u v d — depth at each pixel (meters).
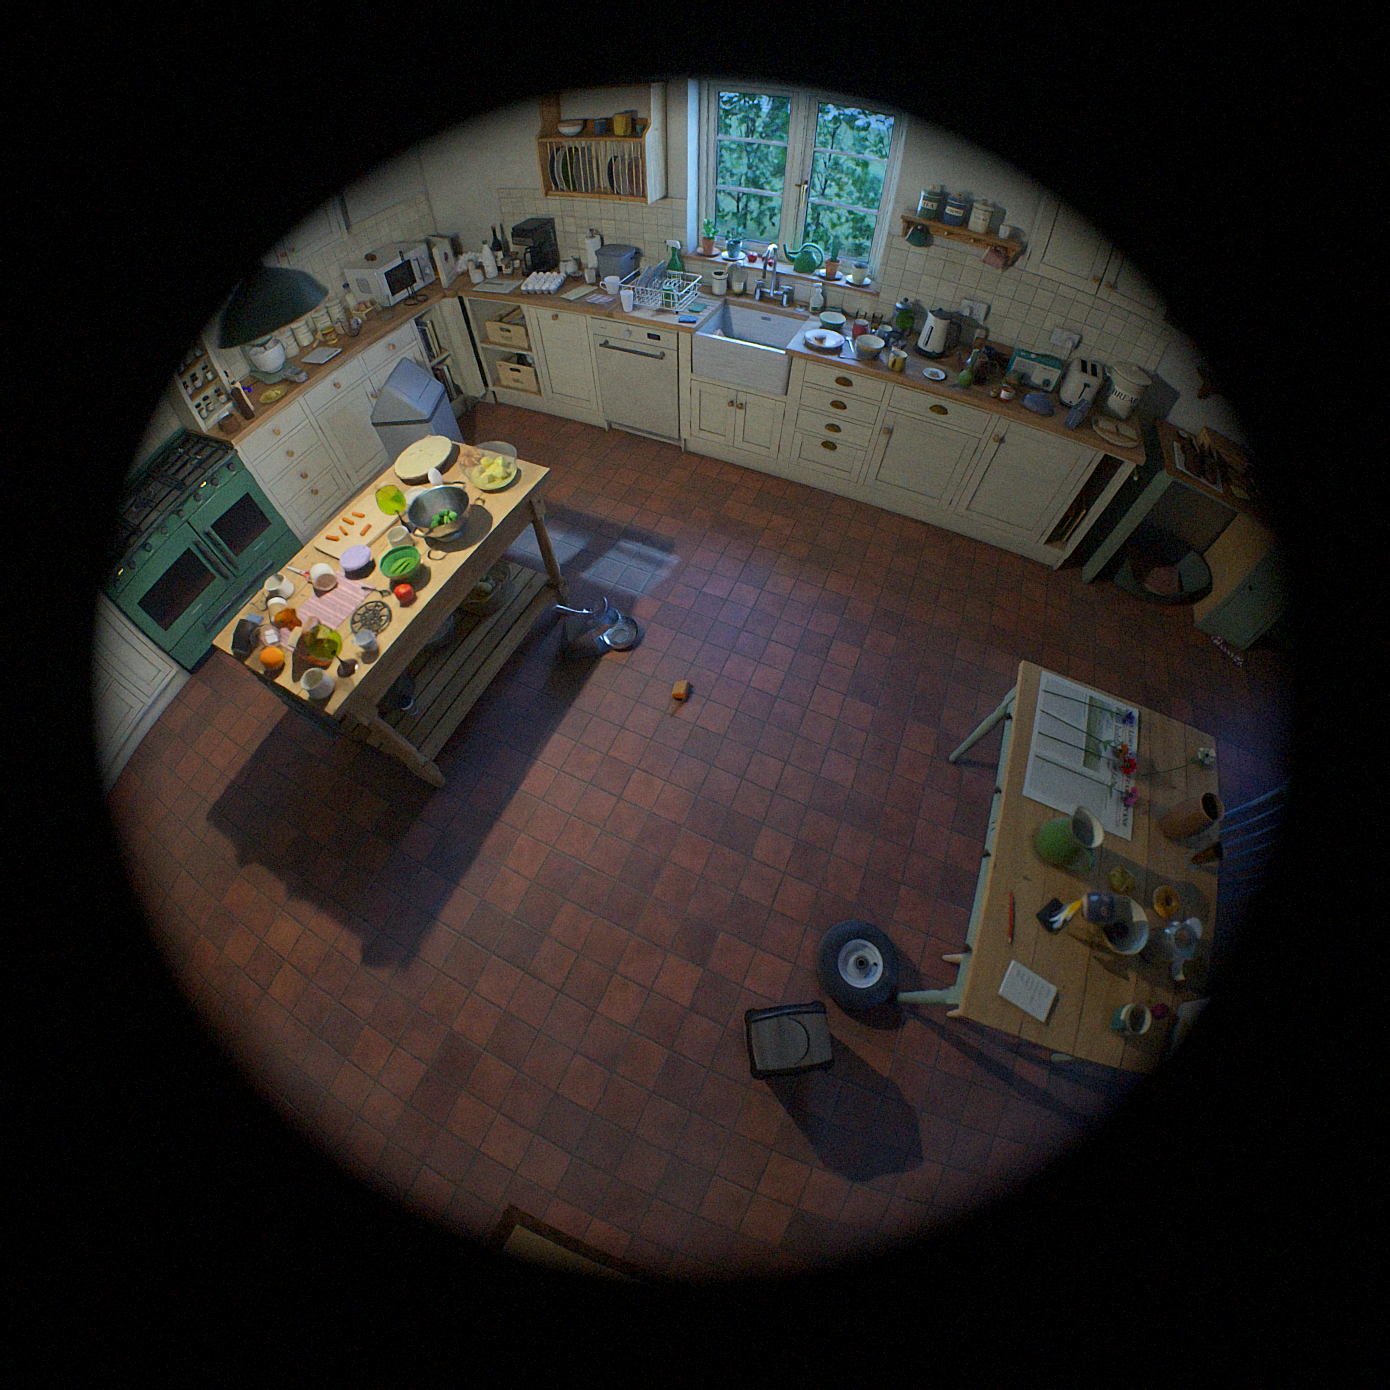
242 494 2.559
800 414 3.069
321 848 2.226
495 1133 1.698
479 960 2.016
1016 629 2.899
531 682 2.691
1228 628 2.806
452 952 2.027
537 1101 1.763
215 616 2.609
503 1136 1.694
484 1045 1.855
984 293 2.572
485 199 3.190
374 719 1.825
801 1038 1.593
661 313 2.956
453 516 1.952
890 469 3.112
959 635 2.871
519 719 2.580
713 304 3.029
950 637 2.863
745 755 2.491
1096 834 1.380
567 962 2.023
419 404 2.831
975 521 3.122
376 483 2.158
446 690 2.403
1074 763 1.665
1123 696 2.674
